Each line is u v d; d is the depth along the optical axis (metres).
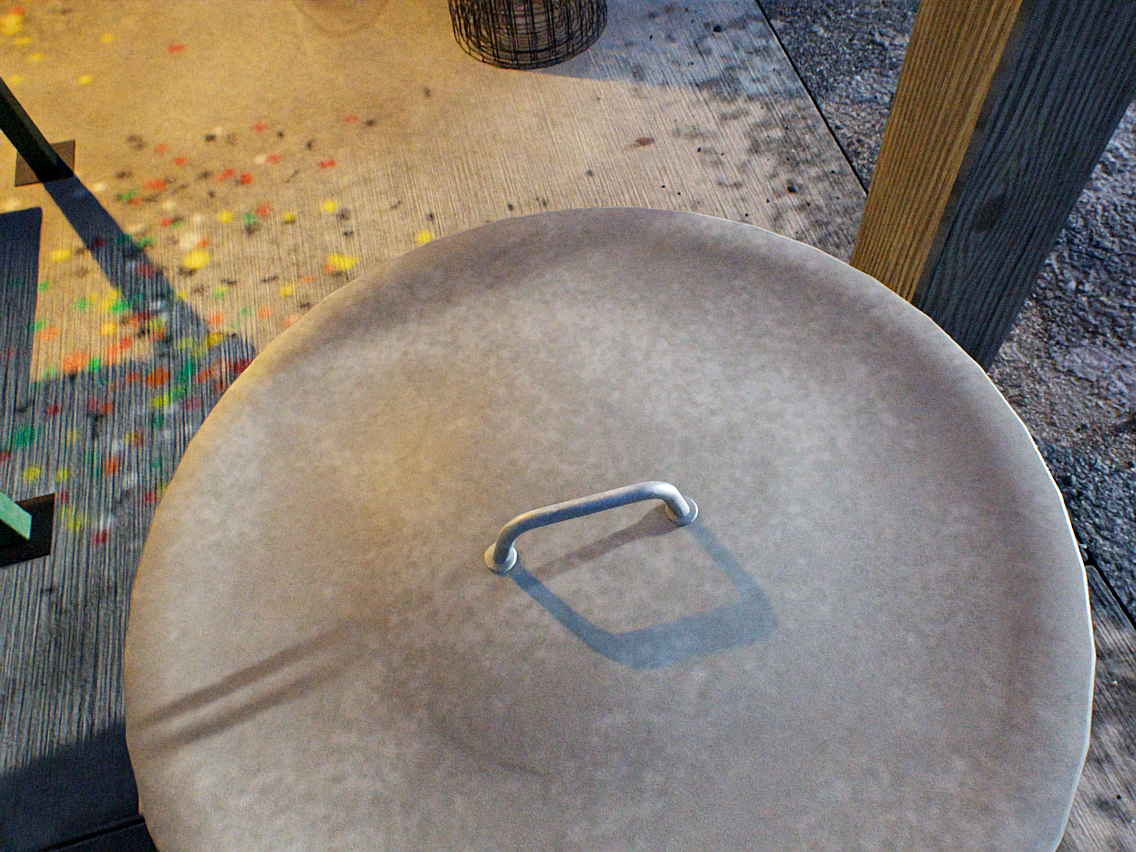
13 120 1.712
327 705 0.513
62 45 2.003
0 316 1.614
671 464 0.576
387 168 1.754
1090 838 1.082
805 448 0.578
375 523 0.570
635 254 0.674
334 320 0.657
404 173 1.744
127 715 0.517
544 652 0.518
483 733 0.497
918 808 0.466
